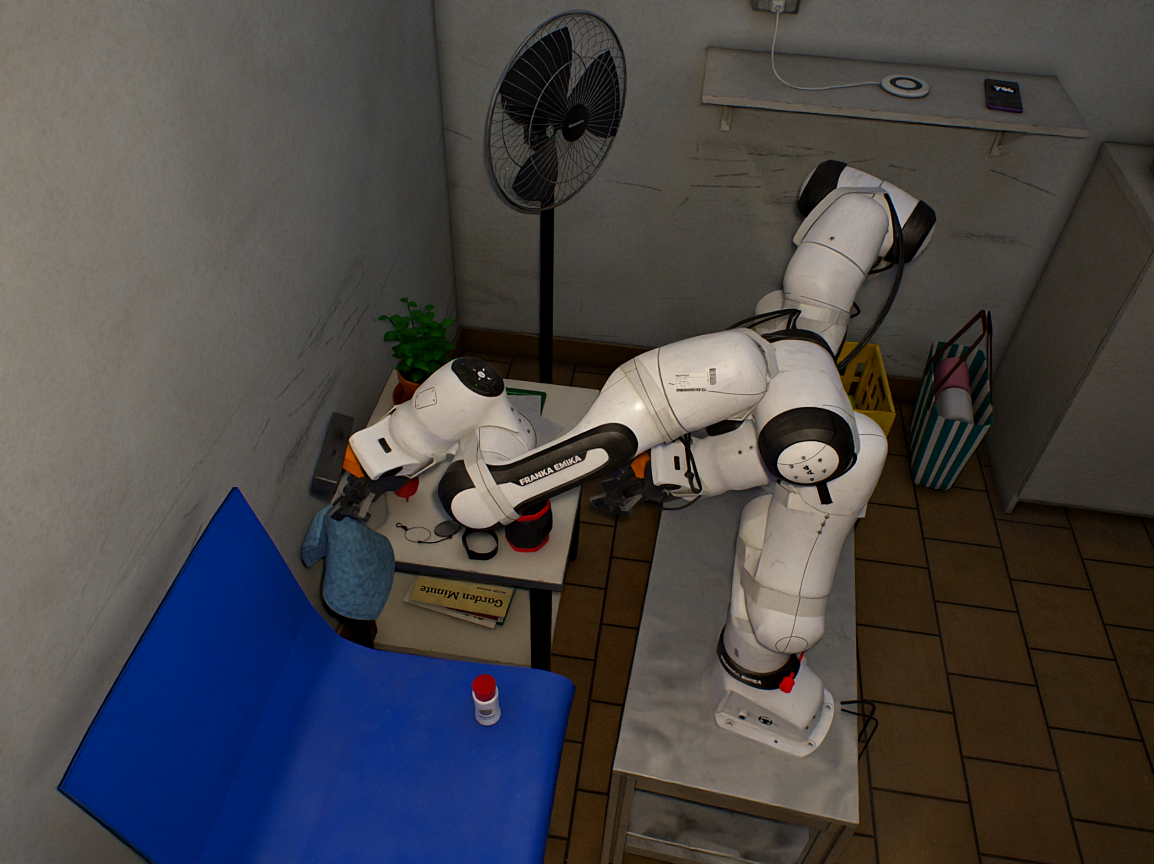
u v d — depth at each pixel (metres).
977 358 2.477
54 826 1.036
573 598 2.154
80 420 0.992
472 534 1.603
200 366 1.237
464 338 2.788
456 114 2.284
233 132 1.248
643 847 1.601
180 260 1.154
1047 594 2.206
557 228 2.474
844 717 1.481
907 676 2.026
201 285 1.213
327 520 1.291
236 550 1.282
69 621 1.017
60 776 1.036
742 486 1.260
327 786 1.377
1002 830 1.779
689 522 1.779
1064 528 2.365
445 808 1.350
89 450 1.015
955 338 2.338
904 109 1.851
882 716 1.952
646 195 2.363
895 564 2.260
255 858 1.273
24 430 0.906
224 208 1.249
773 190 2.299
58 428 0.957
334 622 1.936
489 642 1.829
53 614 0.987
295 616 1.432
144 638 1.099
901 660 2.056
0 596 0.901
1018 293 2.401
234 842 1.249
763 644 1.217
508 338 2.762
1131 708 1.985
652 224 2.421
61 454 0.967
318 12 1.475
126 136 1.011
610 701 1.959
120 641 1.125
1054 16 1.923
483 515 1.062
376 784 1.380
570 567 2.222
